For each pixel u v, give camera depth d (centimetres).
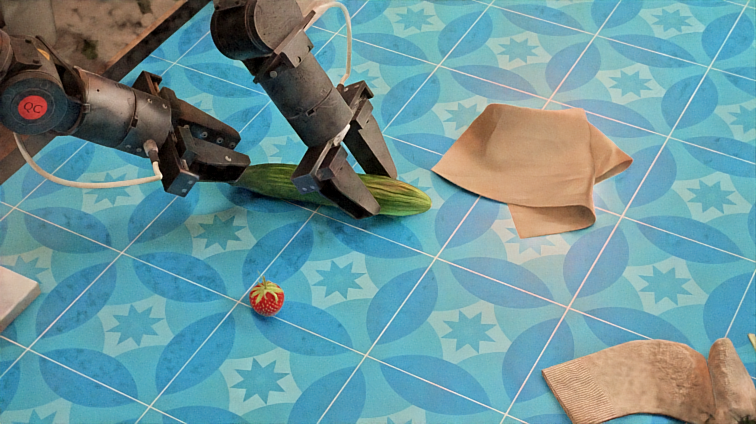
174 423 105.5
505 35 145.9
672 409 104.4
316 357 110.4
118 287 117.4
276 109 136.7
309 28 147.9
